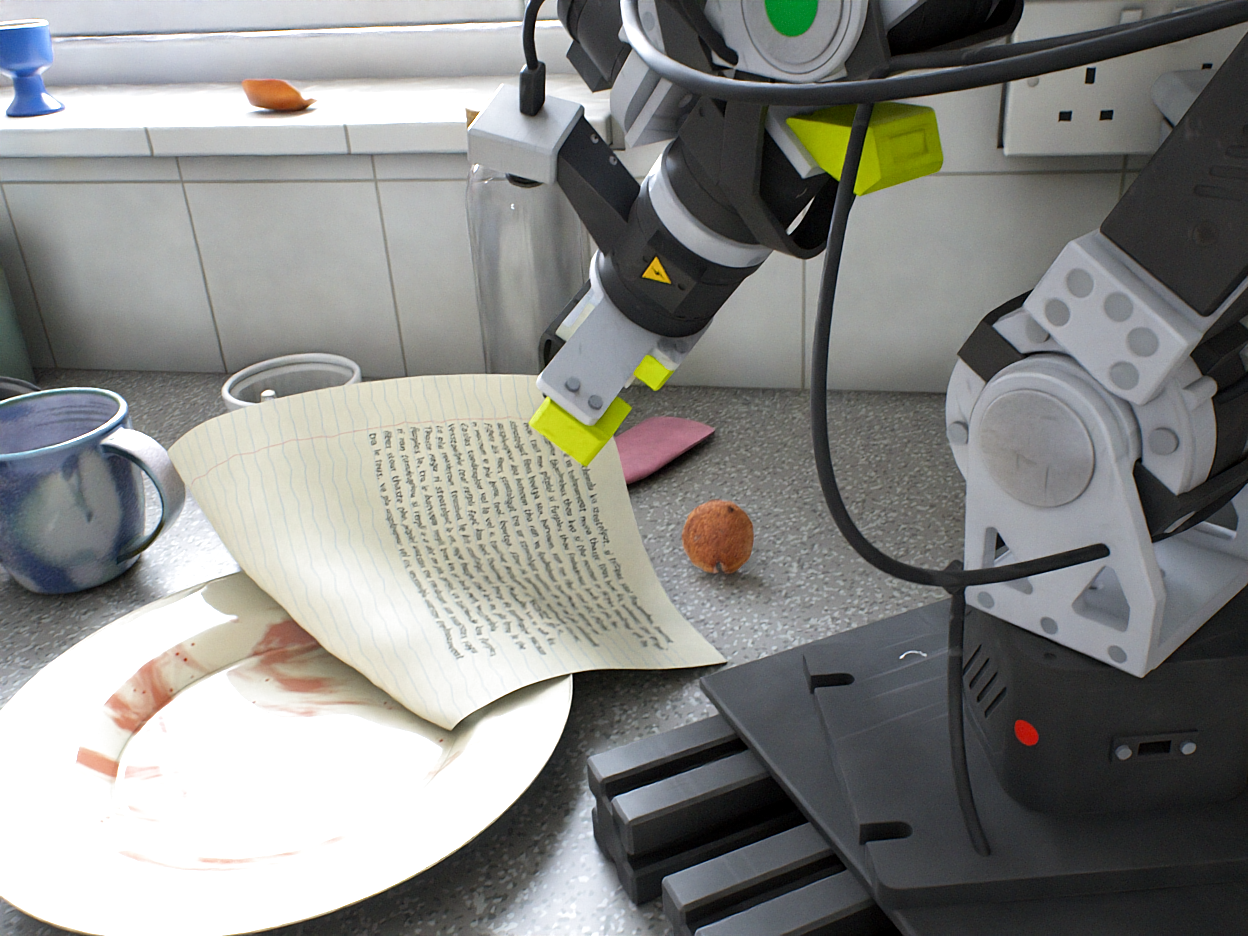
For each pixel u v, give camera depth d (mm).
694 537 629
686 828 428
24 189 902
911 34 363
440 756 506
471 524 616
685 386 861
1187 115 297
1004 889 366
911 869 370
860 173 387
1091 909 364
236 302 908
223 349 930
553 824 475
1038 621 374
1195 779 383
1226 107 289
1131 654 353
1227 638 371
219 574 665
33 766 495
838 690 451
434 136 803
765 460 749
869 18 346
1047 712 371
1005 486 363
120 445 621
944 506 683
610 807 435
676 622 591
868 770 411
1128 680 364
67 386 936
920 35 367
